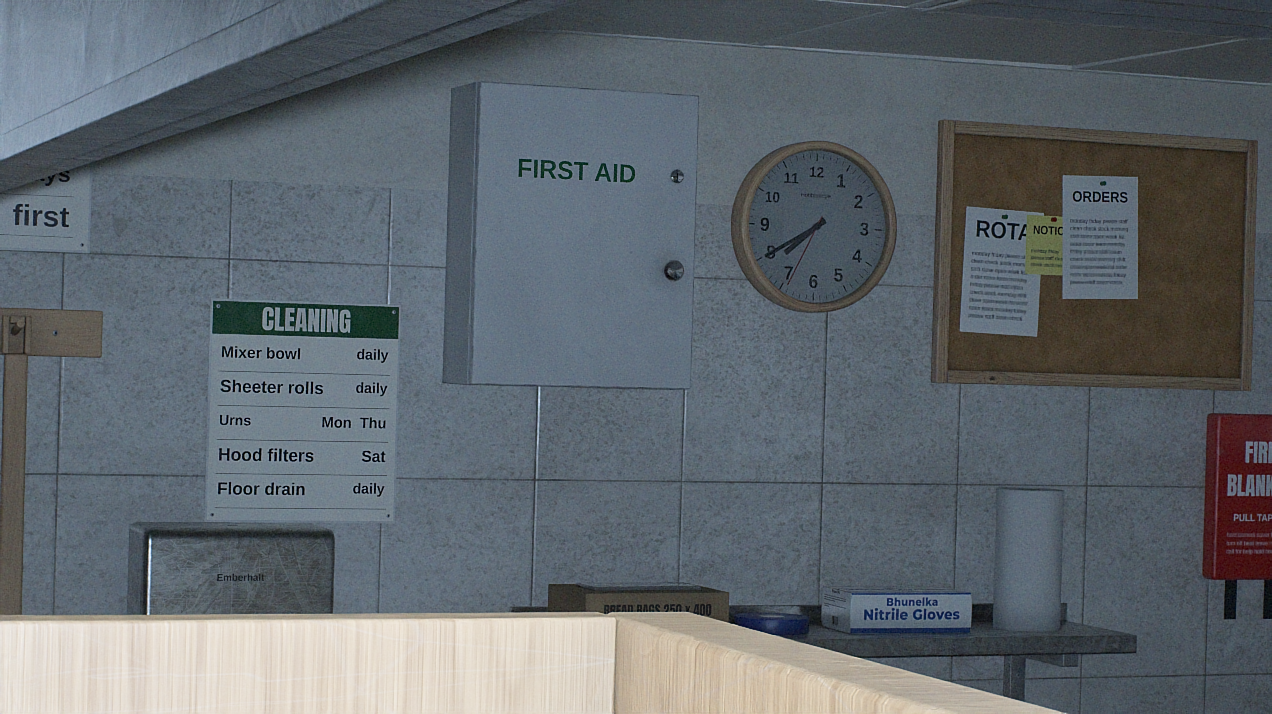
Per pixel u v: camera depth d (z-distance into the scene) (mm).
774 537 4432
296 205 4140
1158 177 4666
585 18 4115
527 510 4279
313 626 565
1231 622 4747
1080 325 4614
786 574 4440
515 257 4107
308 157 4152
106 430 4041
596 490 4320
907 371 4515
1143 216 4656
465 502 4242
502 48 4262
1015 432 4589
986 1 3730
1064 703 4629
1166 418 4695
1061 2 3707
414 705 573
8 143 1889
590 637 587
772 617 4276
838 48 4422
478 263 4087
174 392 4076
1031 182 4577
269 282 4127
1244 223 4725
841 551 4475
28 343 3946
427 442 4219
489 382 4095
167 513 4075
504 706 580
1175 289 4680
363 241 4179
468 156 4127
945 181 4510
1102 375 4621
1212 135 4729
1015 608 4414
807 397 4450
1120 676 4668
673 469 4367
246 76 1252
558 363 4134
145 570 3935
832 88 4467
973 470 4561
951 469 4546
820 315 4457
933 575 4537
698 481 4383
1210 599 4731
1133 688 4678
